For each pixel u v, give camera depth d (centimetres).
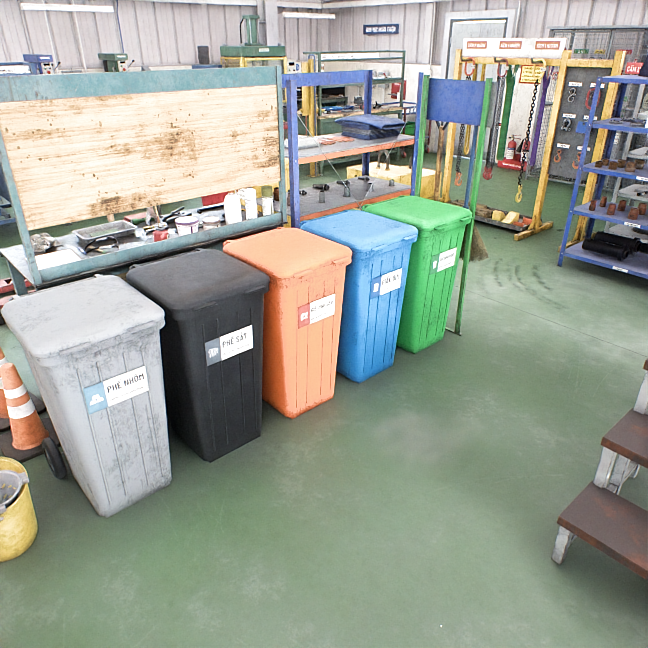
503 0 805.7
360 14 1013.4
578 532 194.0
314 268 248.1
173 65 918.2
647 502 235.2
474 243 342.7
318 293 260.6
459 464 256.5
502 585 199.6
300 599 194.8
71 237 290.5
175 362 235.9
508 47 521.2
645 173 416.1
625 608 191.4
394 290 302.4
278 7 1013.9
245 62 886.7
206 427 246.0
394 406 297.2
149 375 213.0
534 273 465.6
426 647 179.3
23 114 209.1
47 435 271.9
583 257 461.0
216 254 253.9
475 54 549.1
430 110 334.1
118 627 185.7
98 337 188.9
